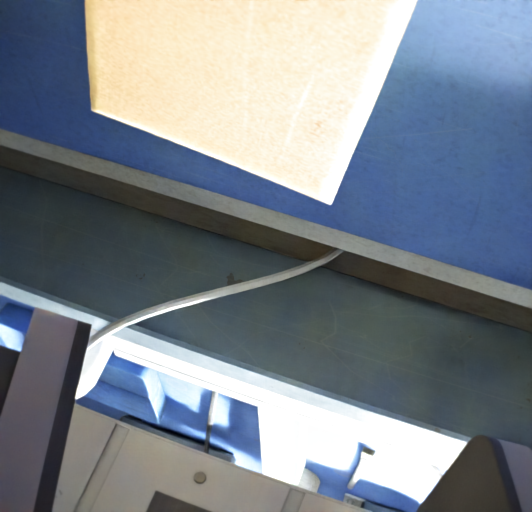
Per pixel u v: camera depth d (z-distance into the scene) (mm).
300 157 296
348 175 480
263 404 634
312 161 295
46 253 627
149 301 605
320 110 271
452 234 489
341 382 571
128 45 277
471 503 104
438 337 588
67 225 640
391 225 504
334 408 581
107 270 619
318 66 254
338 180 300
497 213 458
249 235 684
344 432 622
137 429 422
